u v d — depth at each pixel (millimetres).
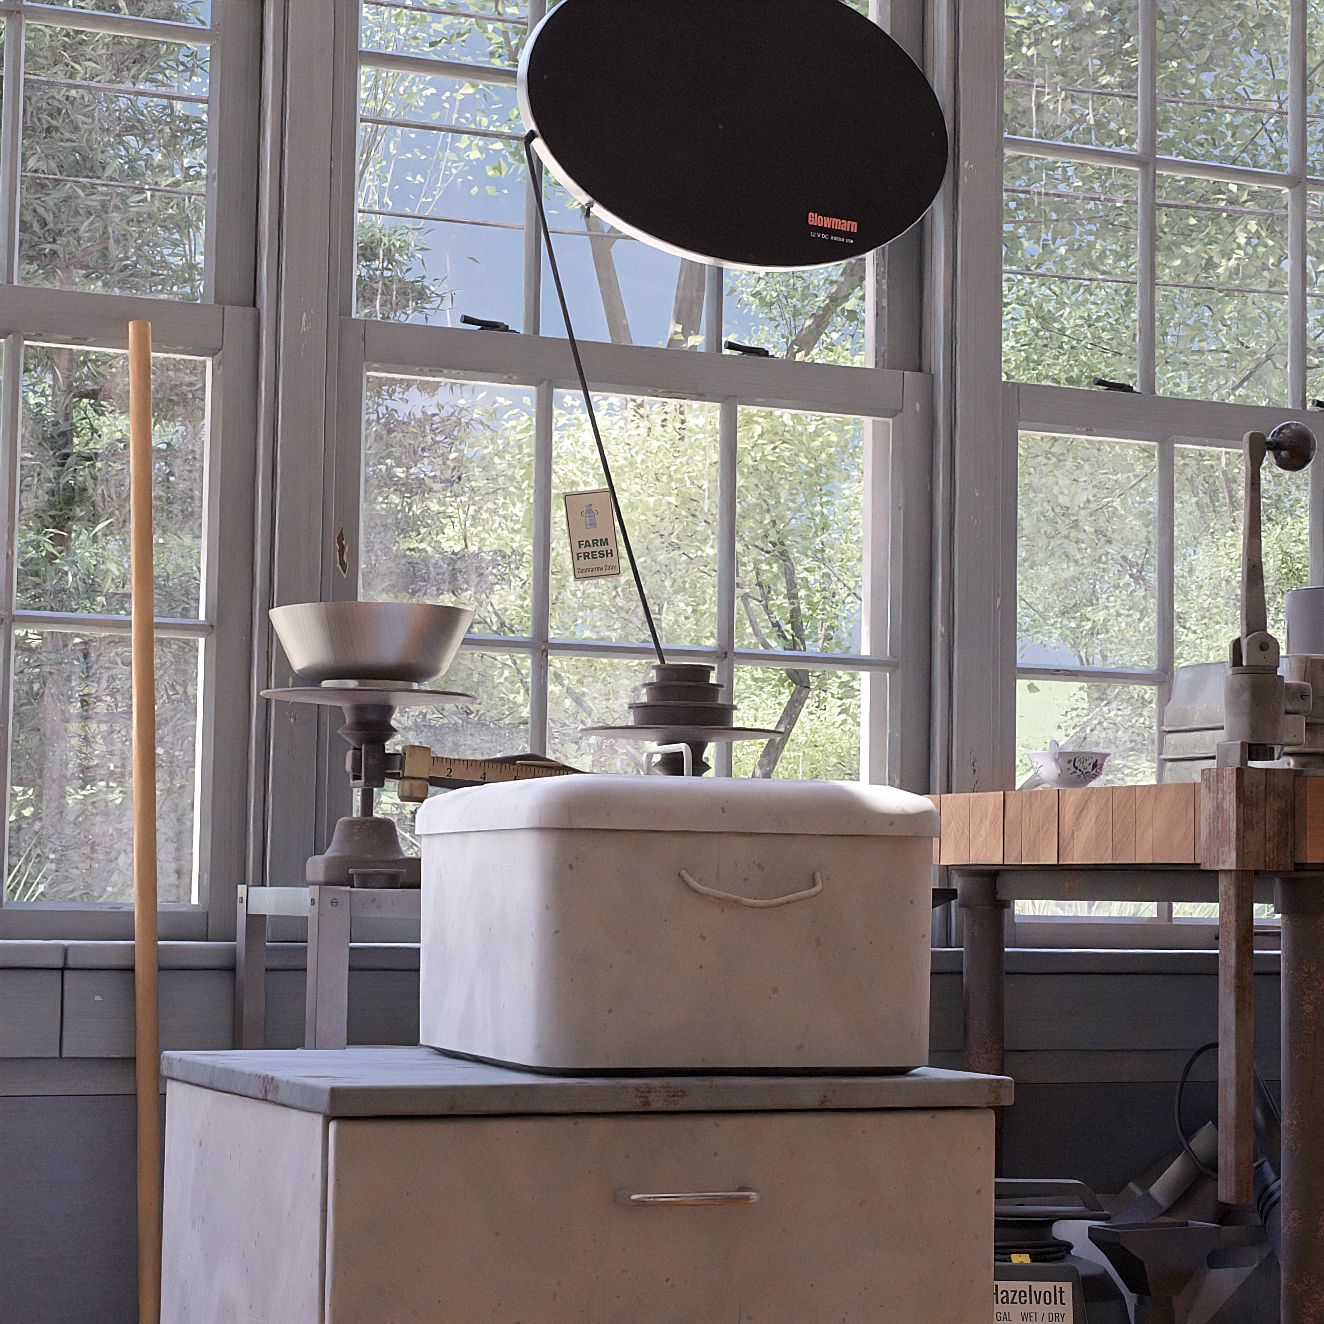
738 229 3572
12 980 3111
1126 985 3663
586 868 2277
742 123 3583
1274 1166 3204
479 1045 2417
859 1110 2329
